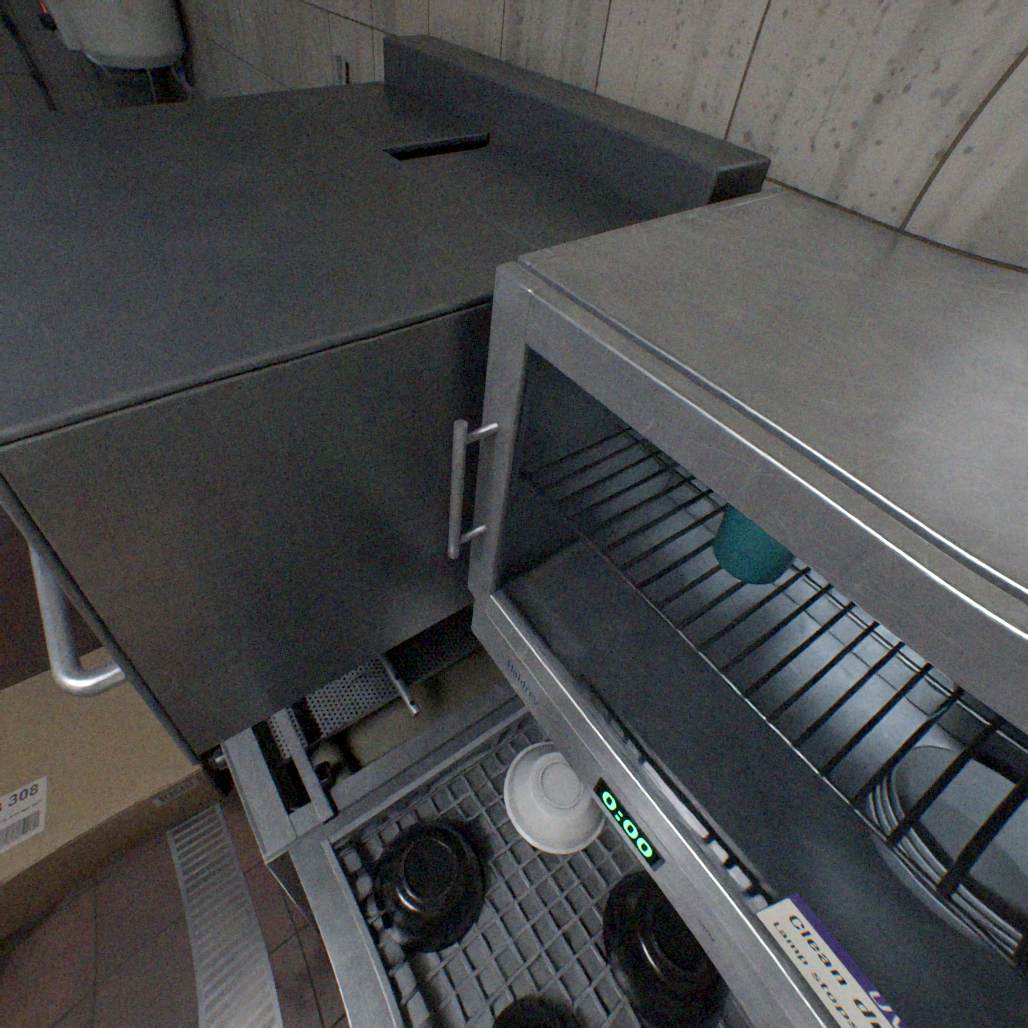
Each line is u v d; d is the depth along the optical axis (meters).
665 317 0.390
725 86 0.601
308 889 0.930
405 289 0.481
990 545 0.262
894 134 0.499
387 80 0.965
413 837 0.906
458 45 0.919
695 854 0.500
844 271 0.454
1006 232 0.467
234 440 0.432
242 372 0.404
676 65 0.636
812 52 0.528
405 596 0.705
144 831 1.627
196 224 0.546
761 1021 0.510
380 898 0.889
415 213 0.590
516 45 0.818
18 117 0.735
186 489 0.435
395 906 0.856
